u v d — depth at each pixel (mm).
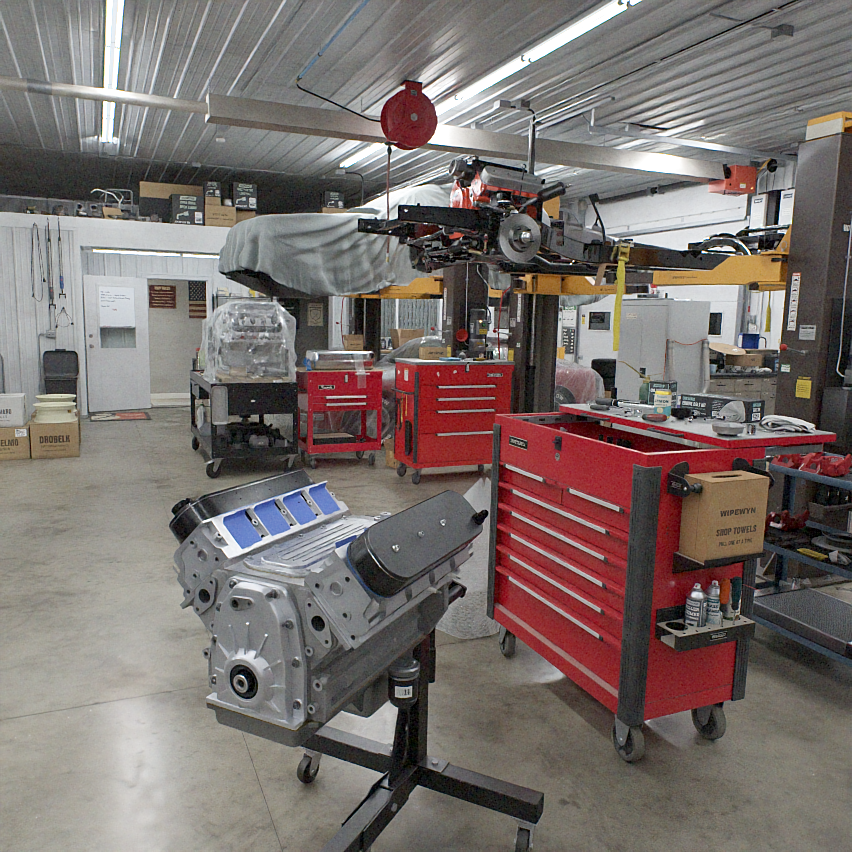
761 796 2501
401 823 2326
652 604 2530
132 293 11496
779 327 9378
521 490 3189
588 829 2319
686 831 2320
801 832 2328
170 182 12414
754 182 9189
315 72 6570
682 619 2580
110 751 2668
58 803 2382
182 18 5421
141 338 11681
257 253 7949
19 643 3507
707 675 2686
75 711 2927
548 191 5016
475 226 4863
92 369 11241
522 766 2637
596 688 2731
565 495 2922
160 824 2296
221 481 6942
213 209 11049
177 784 2492
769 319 5544
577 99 6806
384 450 8728
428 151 9607
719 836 2301
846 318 4382
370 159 10201
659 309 8281
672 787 2538
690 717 2990
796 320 4481
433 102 7408
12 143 9723
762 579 4615
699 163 8877
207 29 5628
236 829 2282
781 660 3516
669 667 2605
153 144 9587
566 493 2916
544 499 3039
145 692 3085
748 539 2476
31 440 7709
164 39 5807
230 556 1656
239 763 2615
